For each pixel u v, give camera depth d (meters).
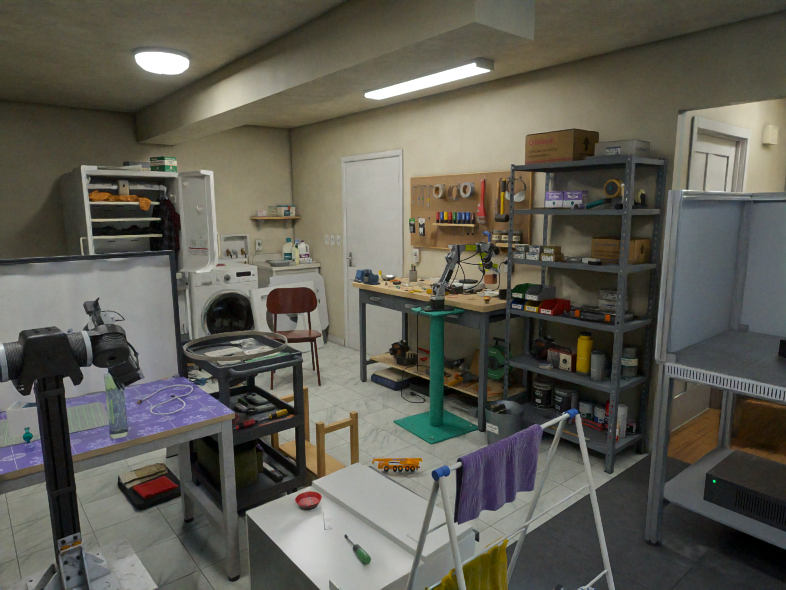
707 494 2.371
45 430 1.411
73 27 2.750
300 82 2.818
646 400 3.281
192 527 2.597
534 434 1.351
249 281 5.321
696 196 2.270
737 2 2.462
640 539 2.484
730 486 2.293
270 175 6.260
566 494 2.875
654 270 3.143
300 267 5.972
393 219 5.042
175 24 2.714
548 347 3.557
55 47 3.090
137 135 5.273
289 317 6.001
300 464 2.738
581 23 2.734
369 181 5.263
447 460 3.267
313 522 2.026
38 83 3.975
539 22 2.715
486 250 3.685
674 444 3.468
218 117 3.840
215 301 5.063
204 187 4.562
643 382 3.272
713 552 2.388
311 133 5.985
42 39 2.942
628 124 3.218
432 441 3.503
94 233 4.481
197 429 2.031
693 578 2.222
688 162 3.164
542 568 2.289
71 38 2.928
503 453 1.274
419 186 4.671
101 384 2.360
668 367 2.246
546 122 3.651
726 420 2.892
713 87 2.845
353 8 2.400
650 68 3.083
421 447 3.446
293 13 2.570
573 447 3.433
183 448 2.570
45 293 2.183
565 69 3.498
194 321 5.034
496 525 2.599
